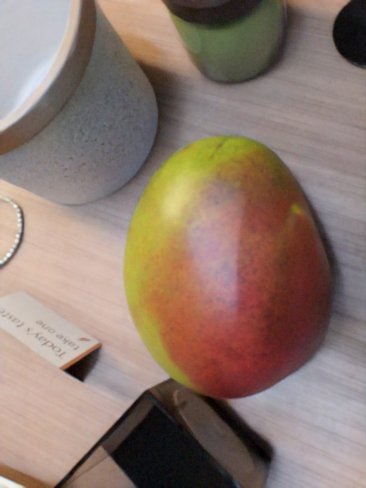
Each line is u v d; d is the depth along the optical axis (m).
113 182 0.317
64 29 0.318
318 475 0.271
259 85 0.316
